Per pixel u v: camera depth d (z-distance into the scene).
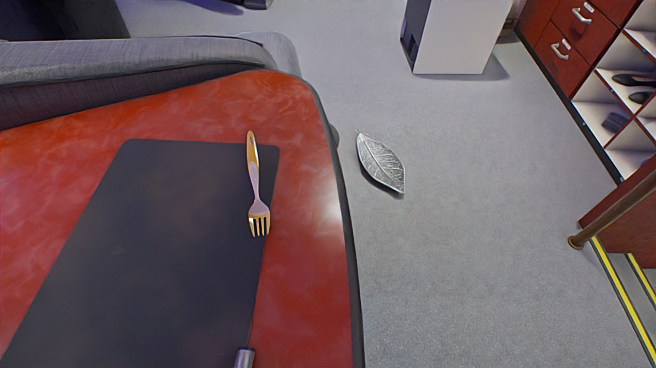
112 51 0.518
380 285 1.164
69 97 0.492
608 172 1.565
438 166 1.533
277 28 2.257
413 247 1.264
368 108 1.768
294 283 0.359
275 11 2.413
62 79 0.474
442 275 1.199
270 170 0.452
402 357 1.022
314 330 0.330
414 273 1.199
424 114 1.762
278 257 0.377
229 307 0.336
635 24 1.480
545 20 2.035
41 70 0.465
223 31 2.198
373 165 1.506
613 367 1.028
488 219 1.362
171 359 0.304
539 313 1.128
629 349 1.064
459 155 1.584
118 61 0.509
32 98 0.470
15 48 0.477
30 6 1.482
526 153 1.618
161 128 0.497
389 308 1.115
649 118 1.426
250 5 2.398
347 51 2.115
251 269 0.363
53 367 0.293
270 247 0.384
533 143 1.666
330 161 0.472
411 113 1.761
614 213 1.116
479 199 1.425
